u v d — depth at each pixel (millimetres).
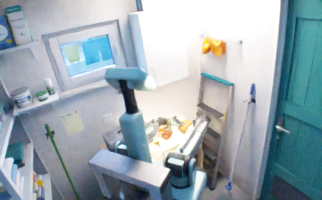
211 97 2207
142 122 978
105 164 987
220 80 1902
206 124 1452
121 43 1743
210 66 2049
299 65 1334
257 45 1480
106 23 1623
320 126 1311
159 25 1559
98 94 1754
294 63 1362
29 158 1412
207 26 1887
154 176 881
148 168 928
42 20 1359
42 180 1636
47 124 1614
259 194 2082
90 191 2069
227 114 1939
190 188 1106
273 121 1654
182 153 1125
